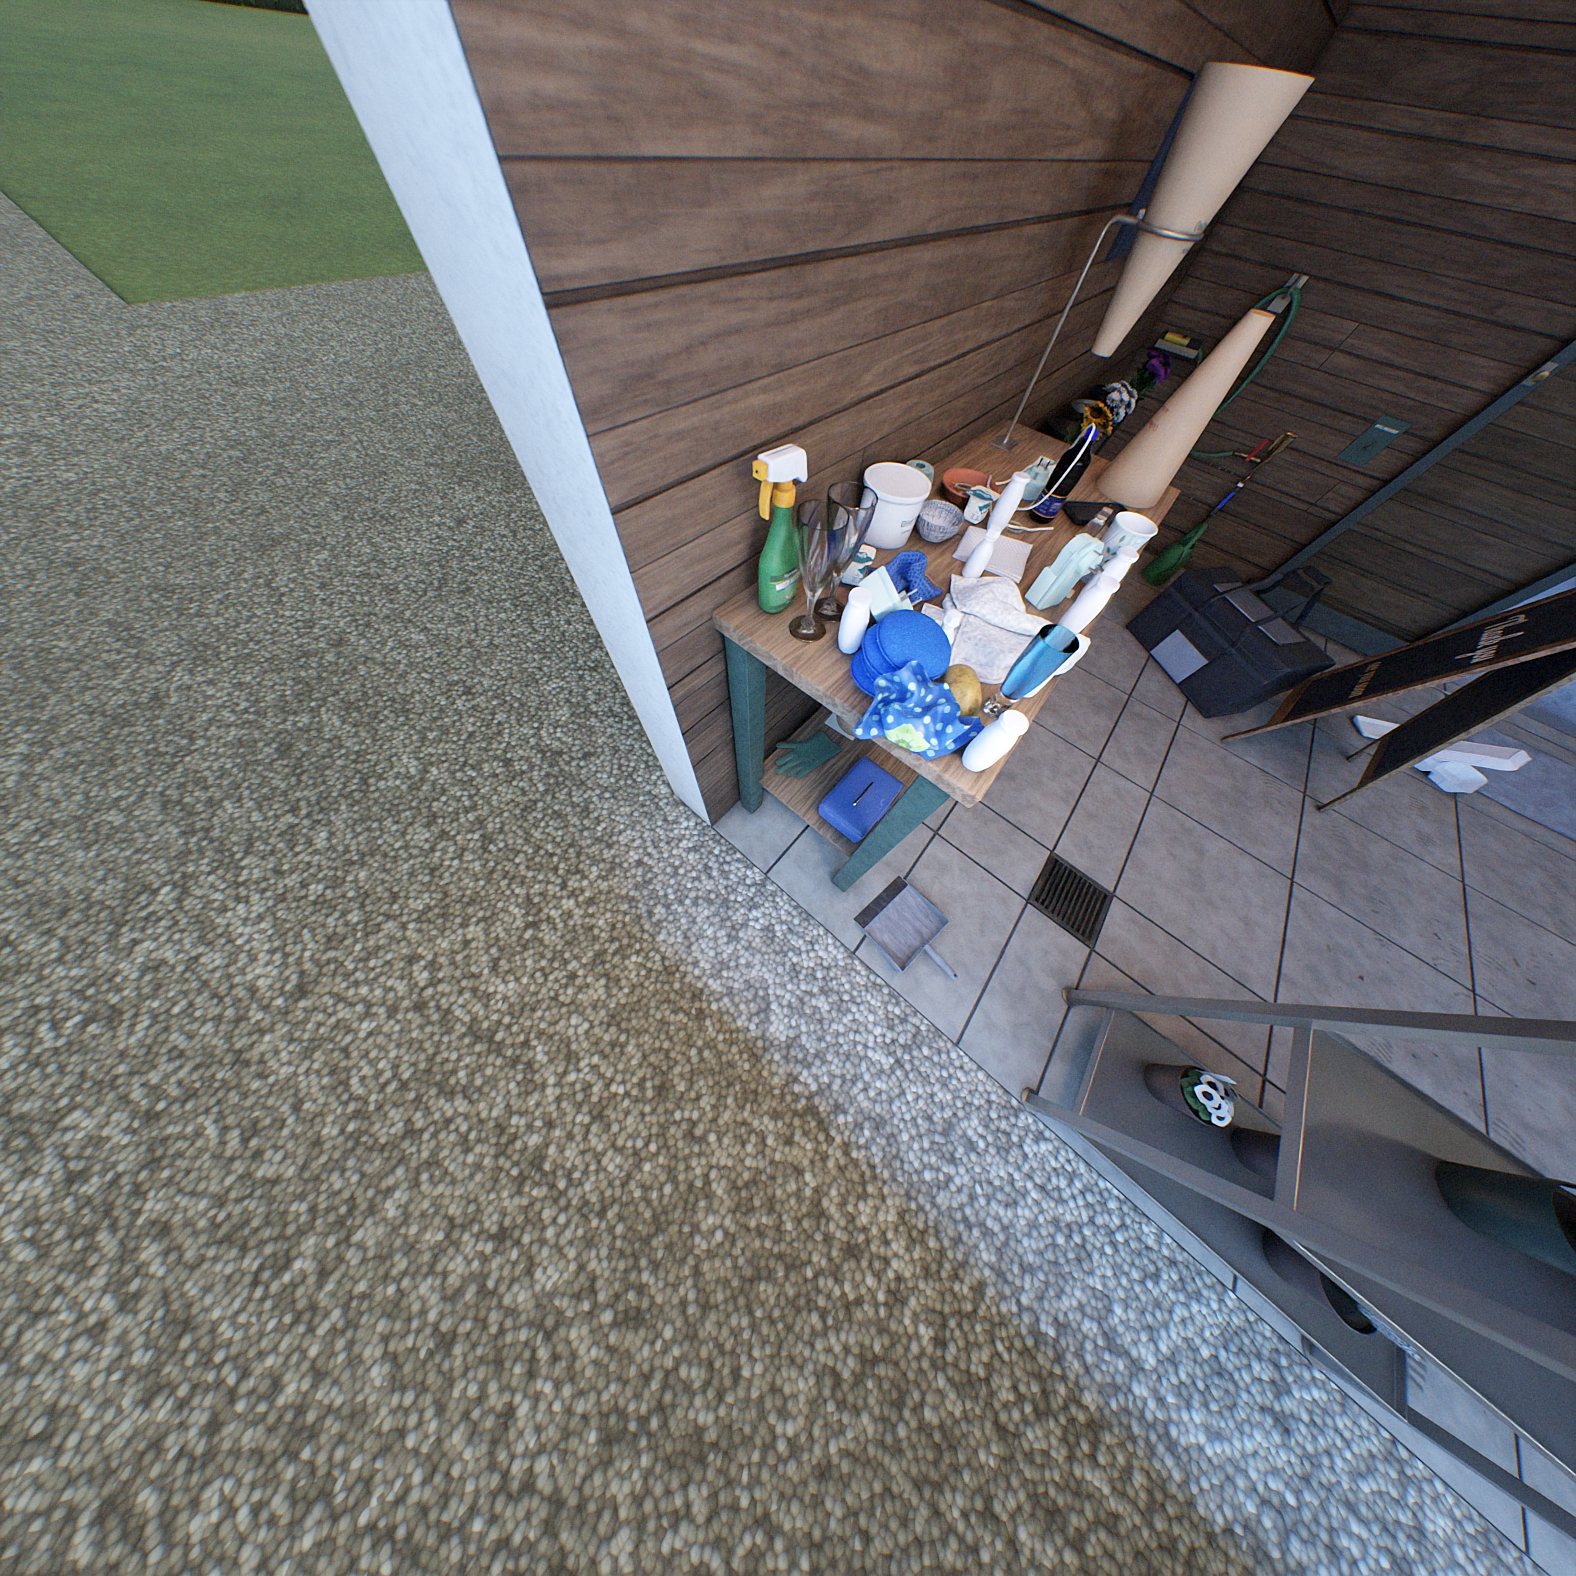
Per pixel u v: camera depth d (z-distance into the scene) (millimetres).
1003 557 794
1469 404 1574
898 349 618
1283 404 1839
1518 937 1428
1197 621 1786
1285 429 1879
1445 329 1512
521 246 273
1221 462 2066
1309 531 2029
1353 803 1658
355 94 279
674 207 314
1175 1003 890
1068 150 642
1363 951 1353
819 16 312
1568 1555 790
